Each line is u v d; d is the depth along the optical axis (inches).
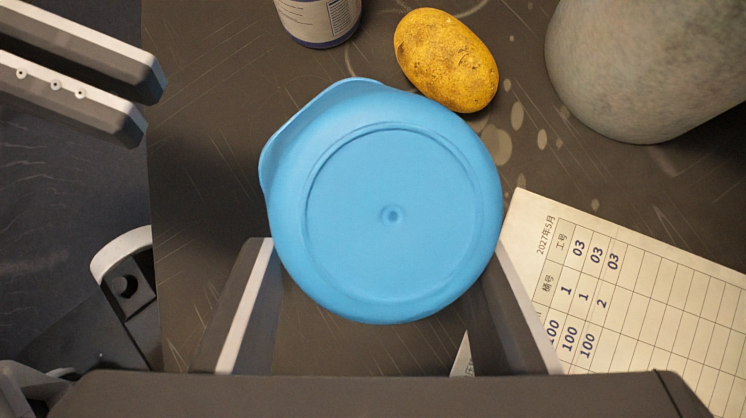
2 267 50.48
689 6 9.87
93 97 4.71
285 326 16.58
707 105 12.98
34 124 53.10
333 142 3.88
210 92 18.08
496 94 17.64
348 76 17.96
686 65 11.47
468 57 15.49
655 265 16.07
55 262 50.33
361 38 18.20
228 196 17.39
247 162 17.57
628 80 13.50
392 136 3.92
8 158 52.56
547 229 16.42
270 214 4.06
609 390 2.76
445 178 4.03
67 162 52.14
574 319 15.90
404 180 3.99
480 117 17.52
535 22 18.06
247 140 17.71
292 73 18.07
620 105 14.81
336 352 16.38
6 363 27.71
